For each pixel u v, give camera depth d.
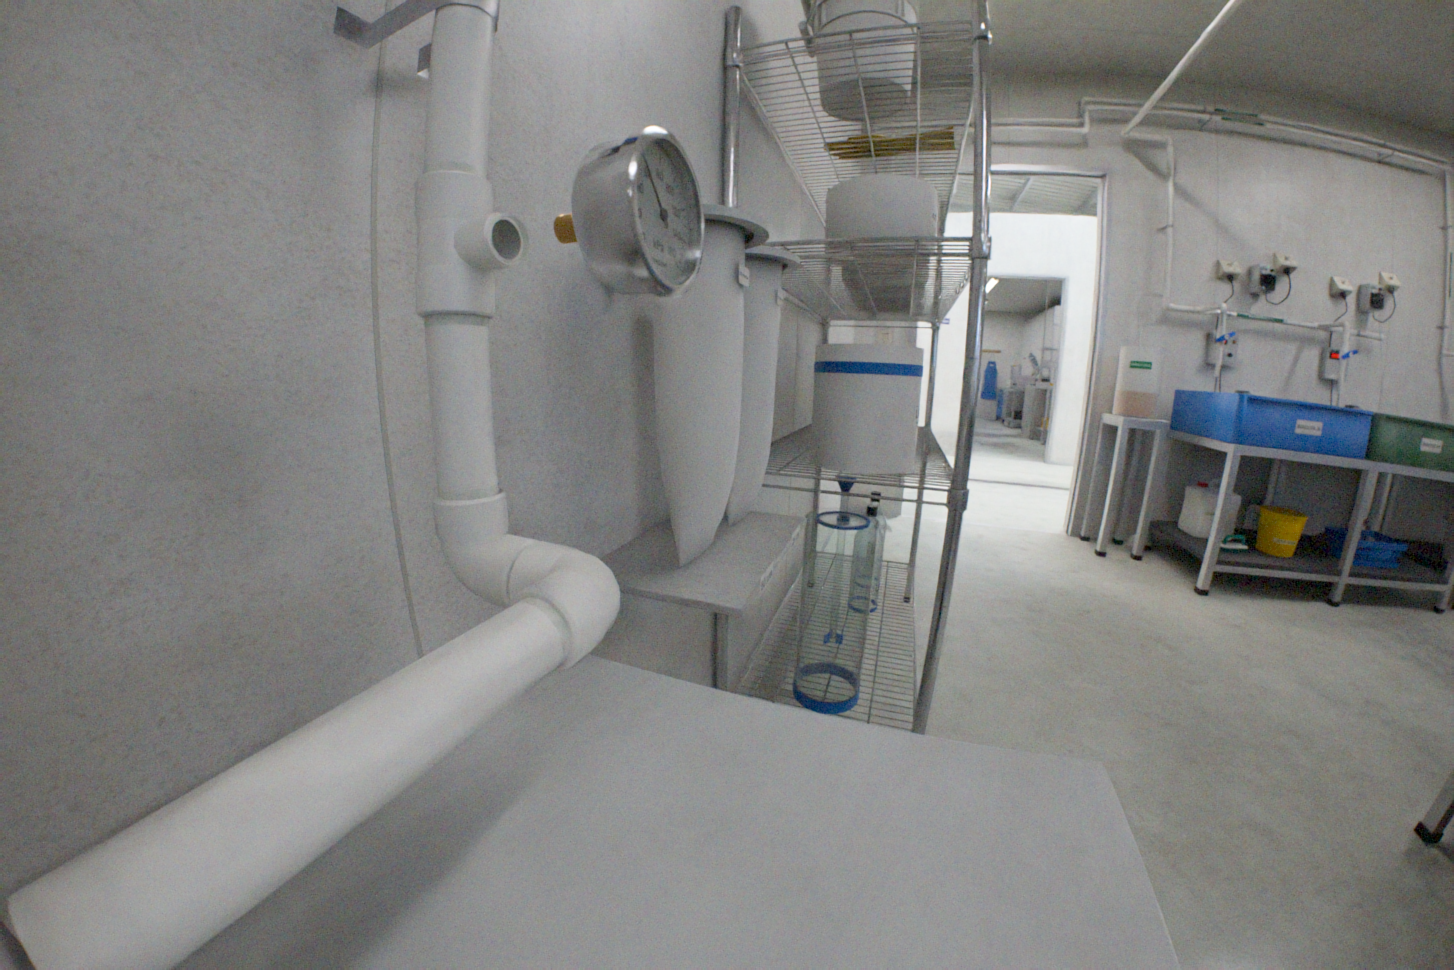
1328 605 1.537
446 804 0.234
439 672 0.142
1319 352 1.873
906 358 0.767
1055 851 0.208
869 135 0.939
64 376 0.121
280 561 0.221
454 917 0.172
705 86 0.641
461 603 0.349
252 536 0.206
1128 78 1.958
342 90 0.211
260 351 0.202
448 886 0.187
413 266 0.281
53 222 0.106
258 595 0.210
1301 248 1.806
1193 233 2.028
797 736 0.309
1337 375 1.815
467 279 0.221
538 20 0.333
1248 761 0.852
